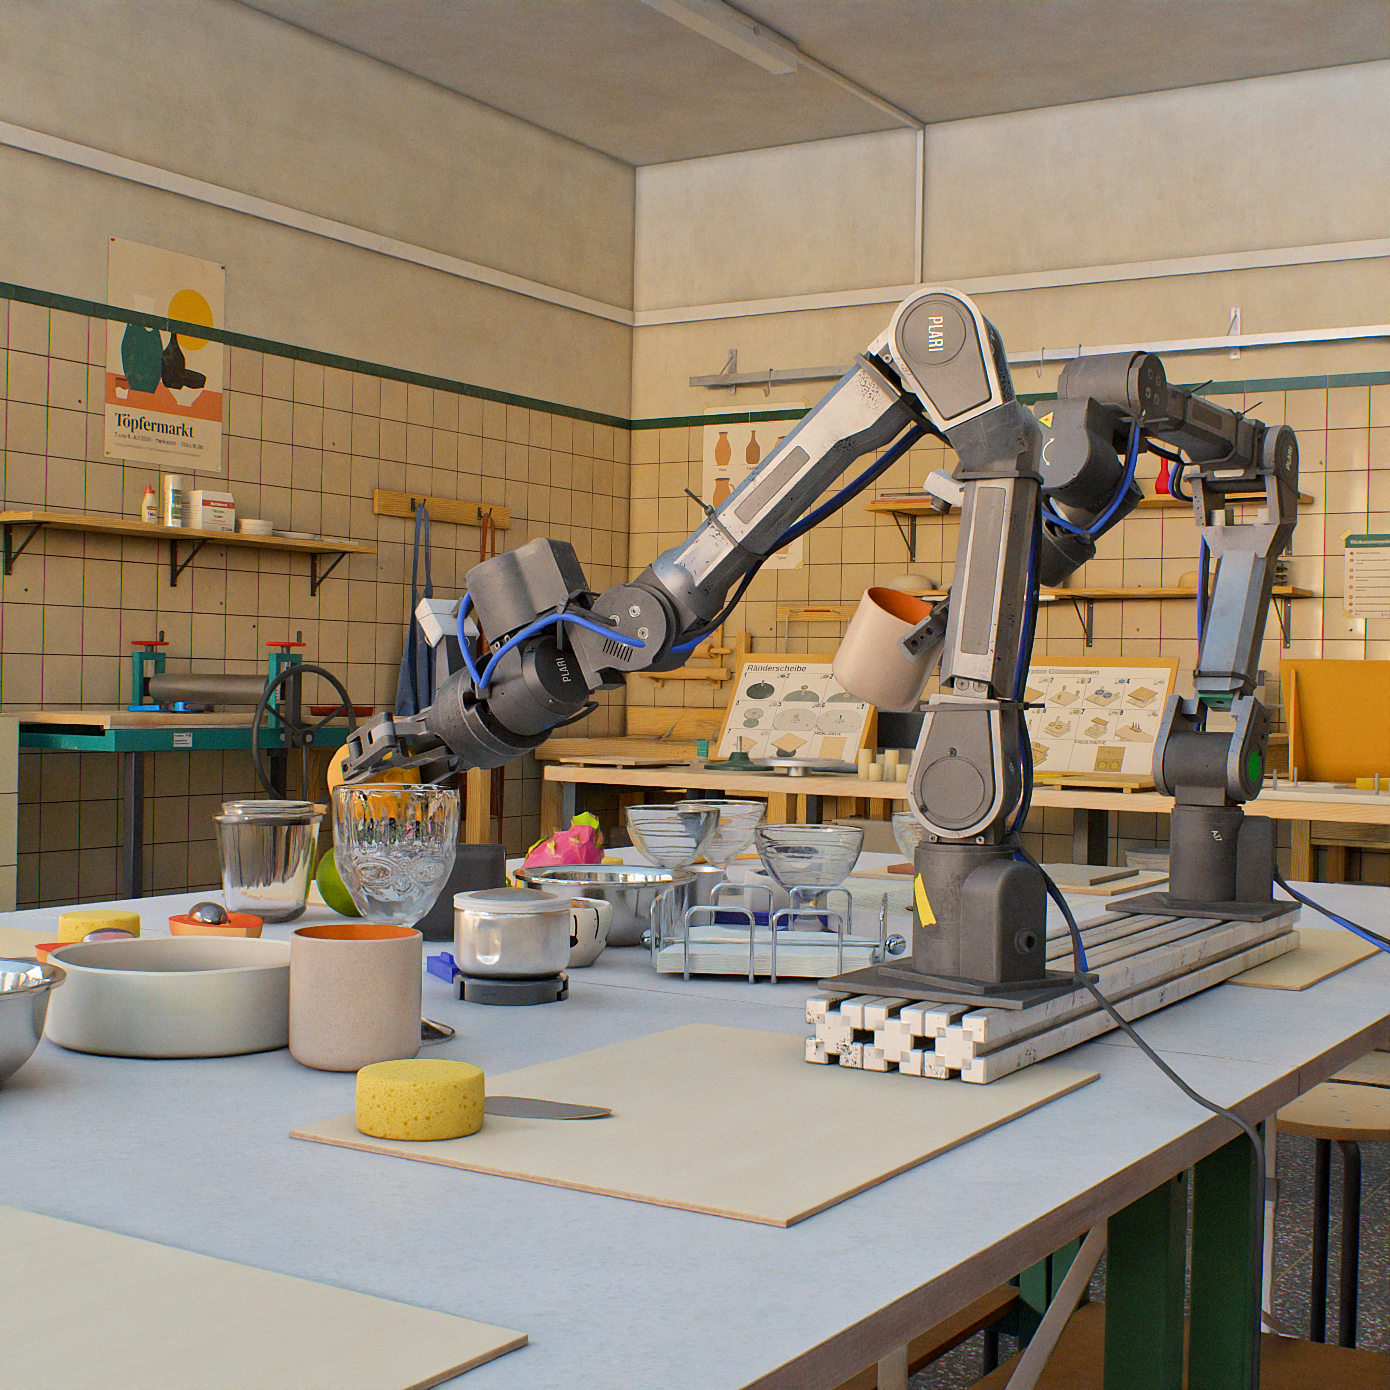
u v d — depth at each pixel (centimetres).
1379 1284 335.2
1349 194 698.8
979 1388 222.4
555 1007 141.4
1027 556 125.5
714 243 841.5
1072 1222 90.8
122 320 619.0
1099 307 749.1
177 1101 107.4
